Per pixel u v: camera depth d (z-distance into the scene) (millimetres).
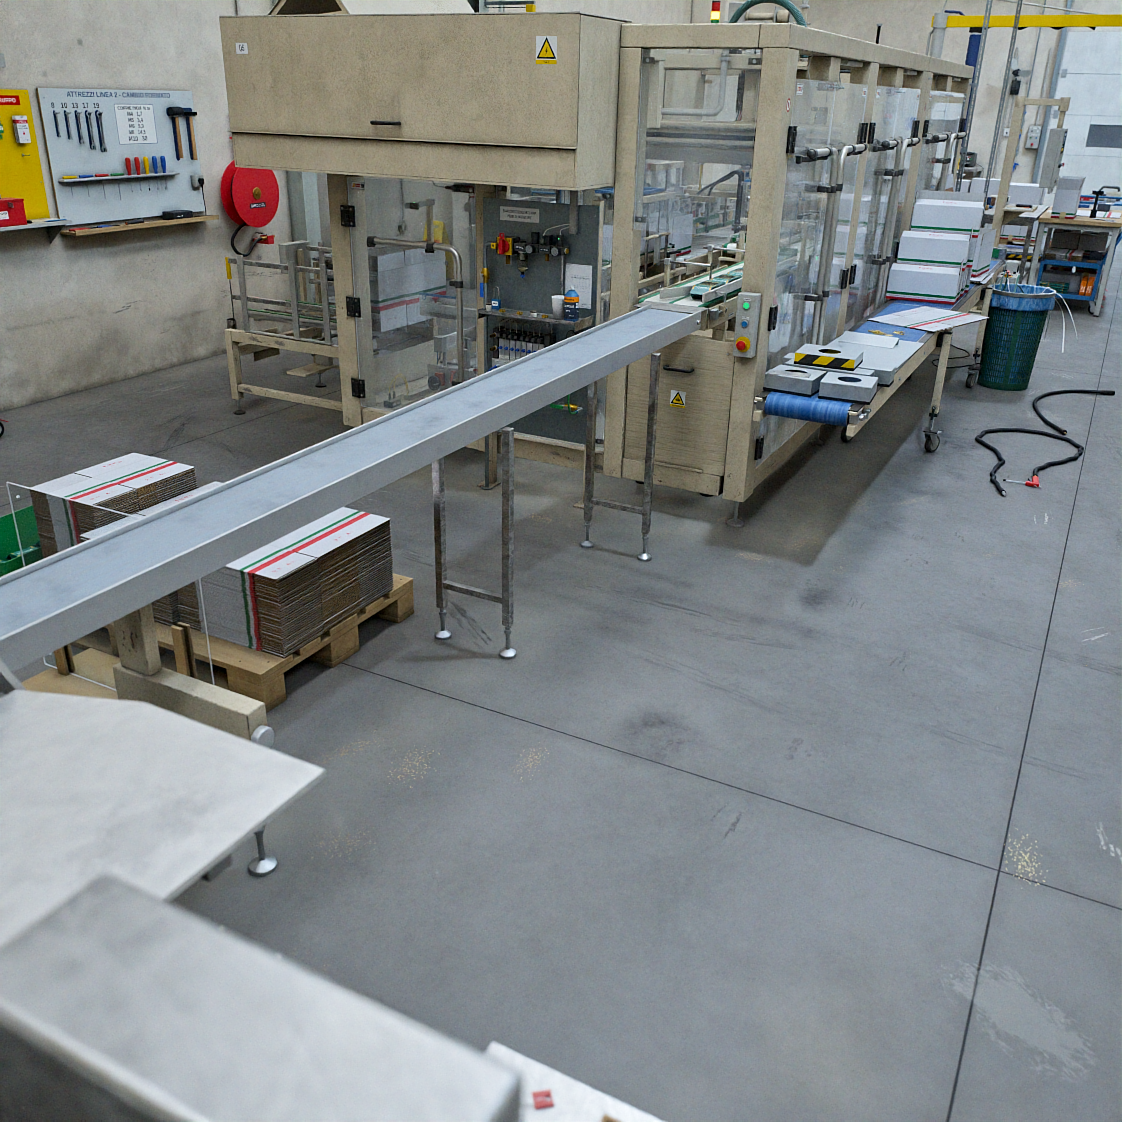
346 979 2269
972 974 2324
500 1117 520
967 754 3111
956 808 2871
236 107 4700
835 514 4894
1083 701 3405
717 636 3756
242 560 3255
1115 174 15557
